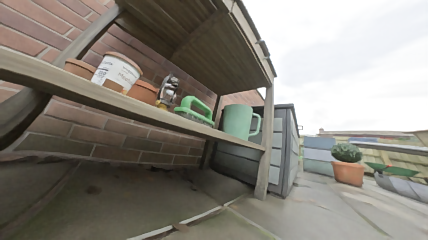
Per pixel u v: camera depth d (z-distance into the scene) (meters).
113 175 0.336
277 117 0.630
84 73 0.254
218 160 0.785
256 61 0.467
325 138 1.809
